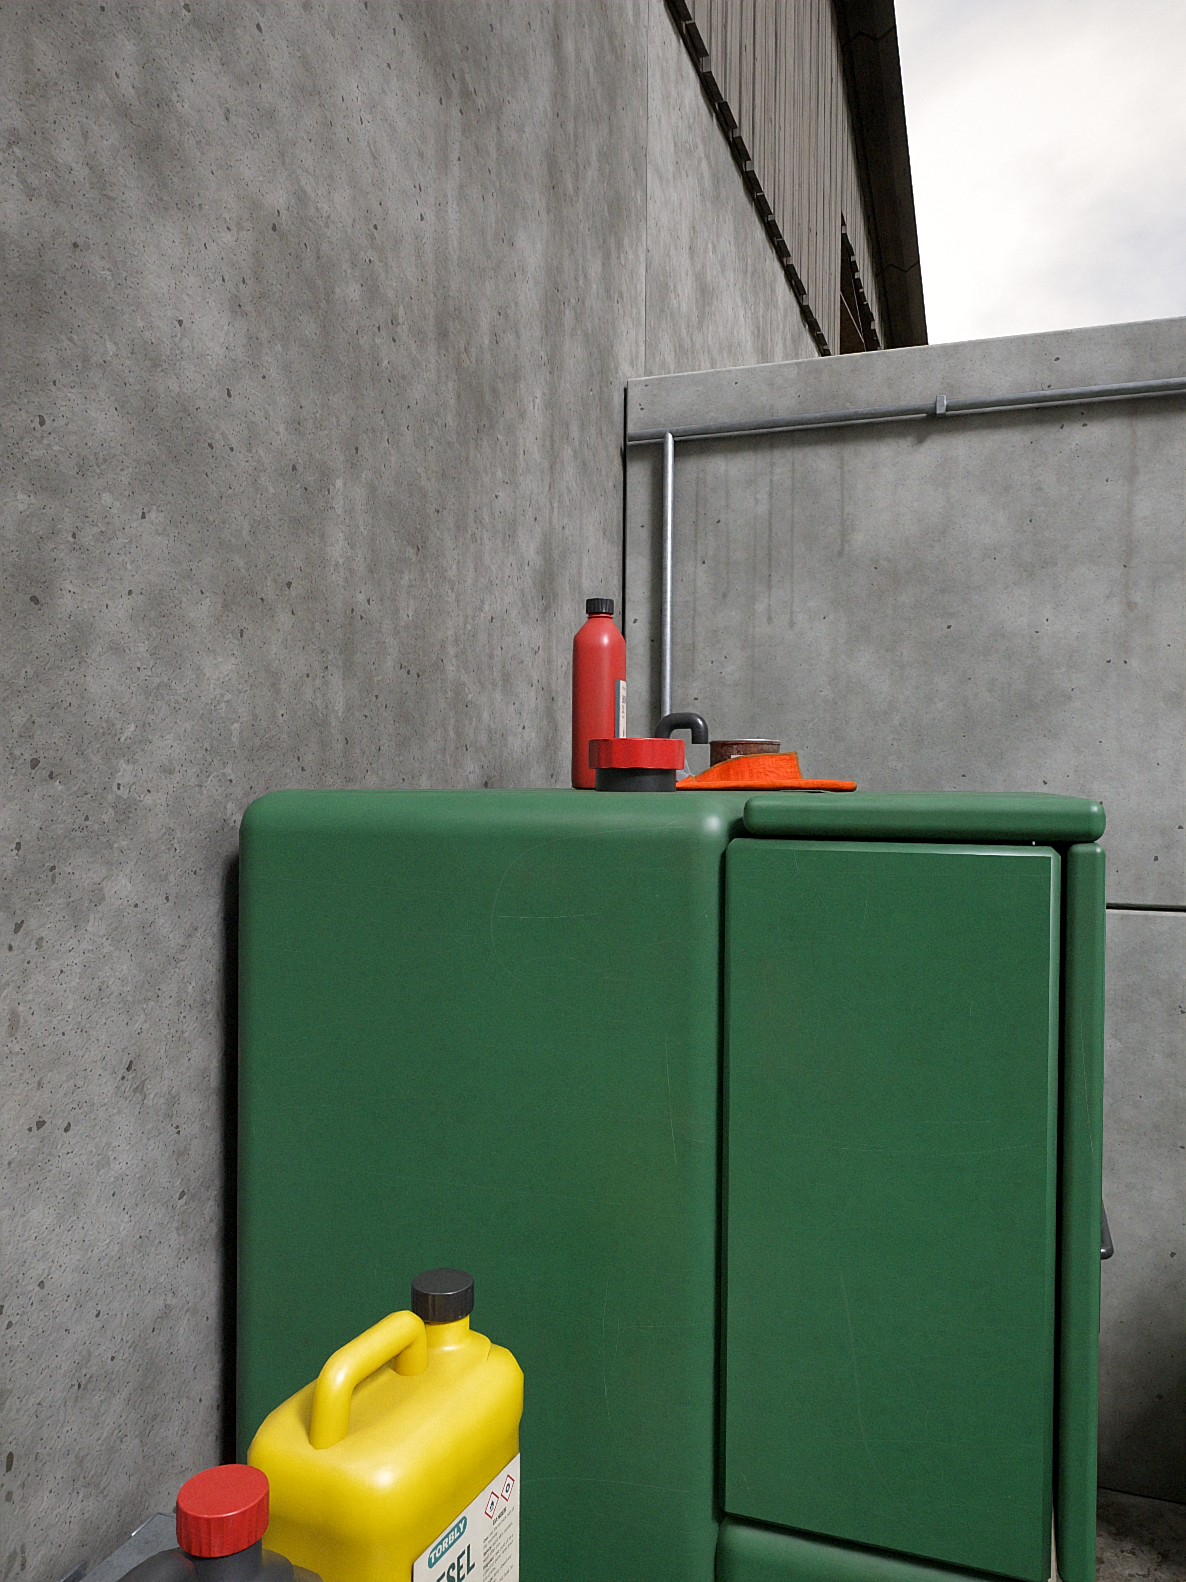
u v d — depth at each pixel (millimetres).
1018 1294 857
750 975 922
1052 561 2019
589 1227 970
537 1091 984
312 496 1278
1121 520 1982
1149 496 1967
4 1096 895
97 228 974
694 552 2233
